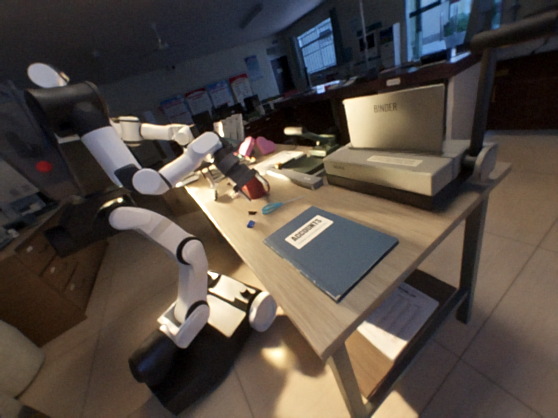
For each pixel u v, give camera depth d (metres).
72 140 0.678
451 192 0.577
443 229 0.498
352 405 0.556
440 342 0.933
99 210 0.813
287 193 0.911
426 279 0.927
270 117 3.740
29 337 1.672
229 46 8.120
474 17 3.145
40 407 1.283
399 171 0.574
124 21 3.672
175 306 1.148
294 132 0.946
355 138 0.791
